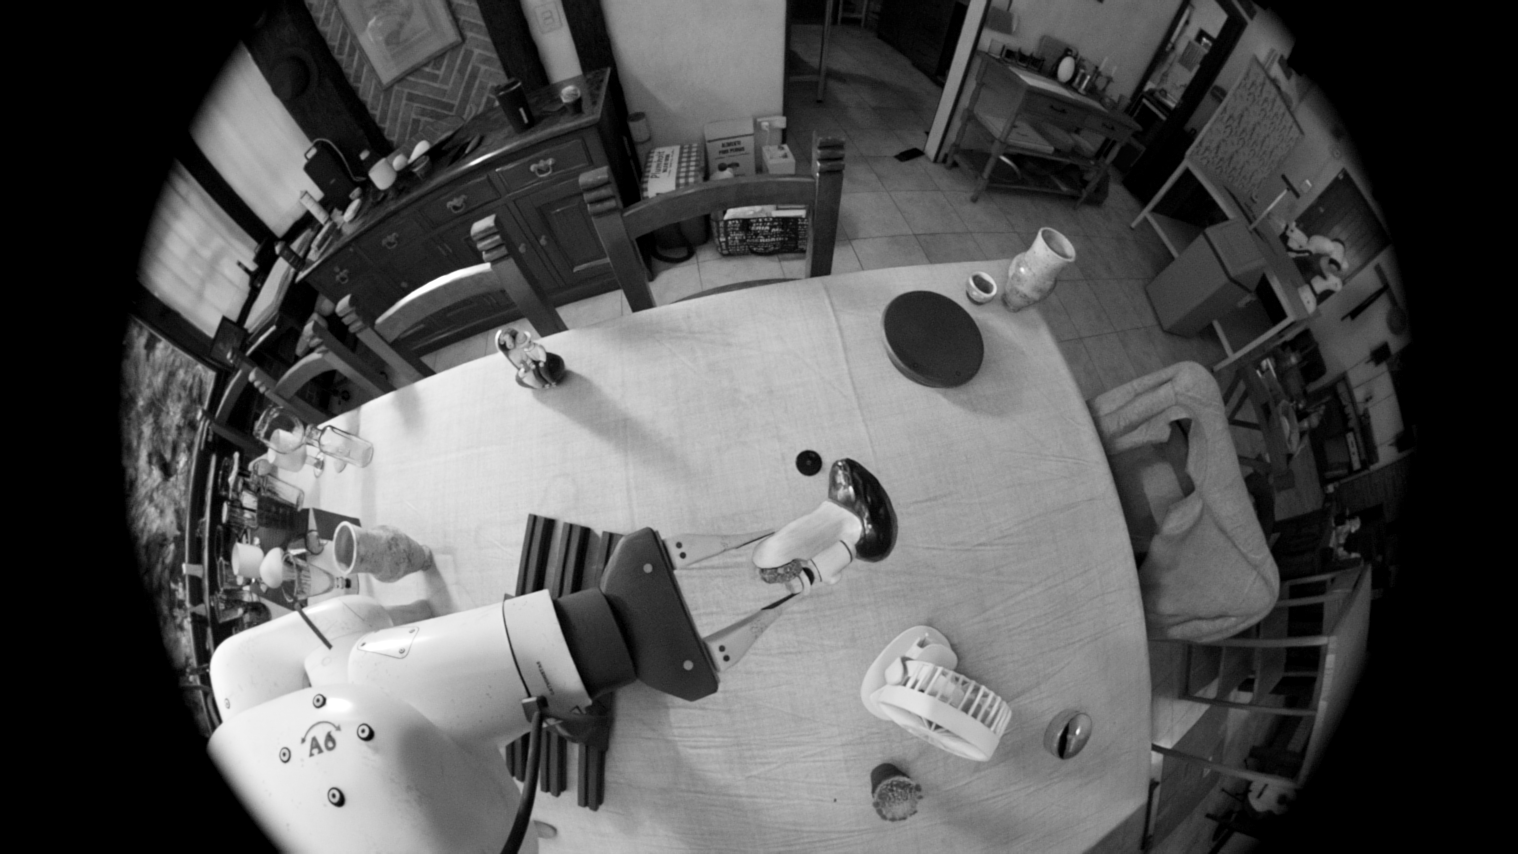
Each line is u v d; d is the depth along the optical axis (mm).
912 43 2374
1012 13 928
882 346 582
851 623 447
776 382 560
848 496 305
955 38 1963
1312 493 1112
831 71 2429
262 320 666
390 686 94
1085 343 1493
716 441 530
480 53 799
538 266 1293
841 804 353
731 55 1196
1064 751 327
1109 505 488
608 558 449
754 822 343
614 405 547
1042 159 1721
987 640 431
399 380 1419
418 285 1113
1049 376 570
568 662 148
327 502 472
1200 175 1117
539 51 920
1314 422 442
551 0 735
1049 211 1841
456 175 786
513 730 126
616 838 319
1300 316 737
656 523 490
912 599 456
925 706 261
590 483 507
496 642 137
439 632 129
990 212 1783
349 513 469
